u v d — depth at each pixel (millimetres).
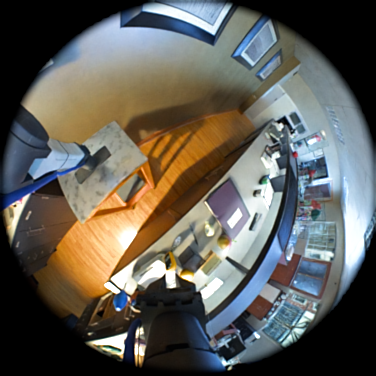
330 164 1104
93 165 255
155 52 221
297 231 878
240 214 477
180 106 996
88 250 685
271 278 1595
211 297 334
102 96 304
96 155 274
